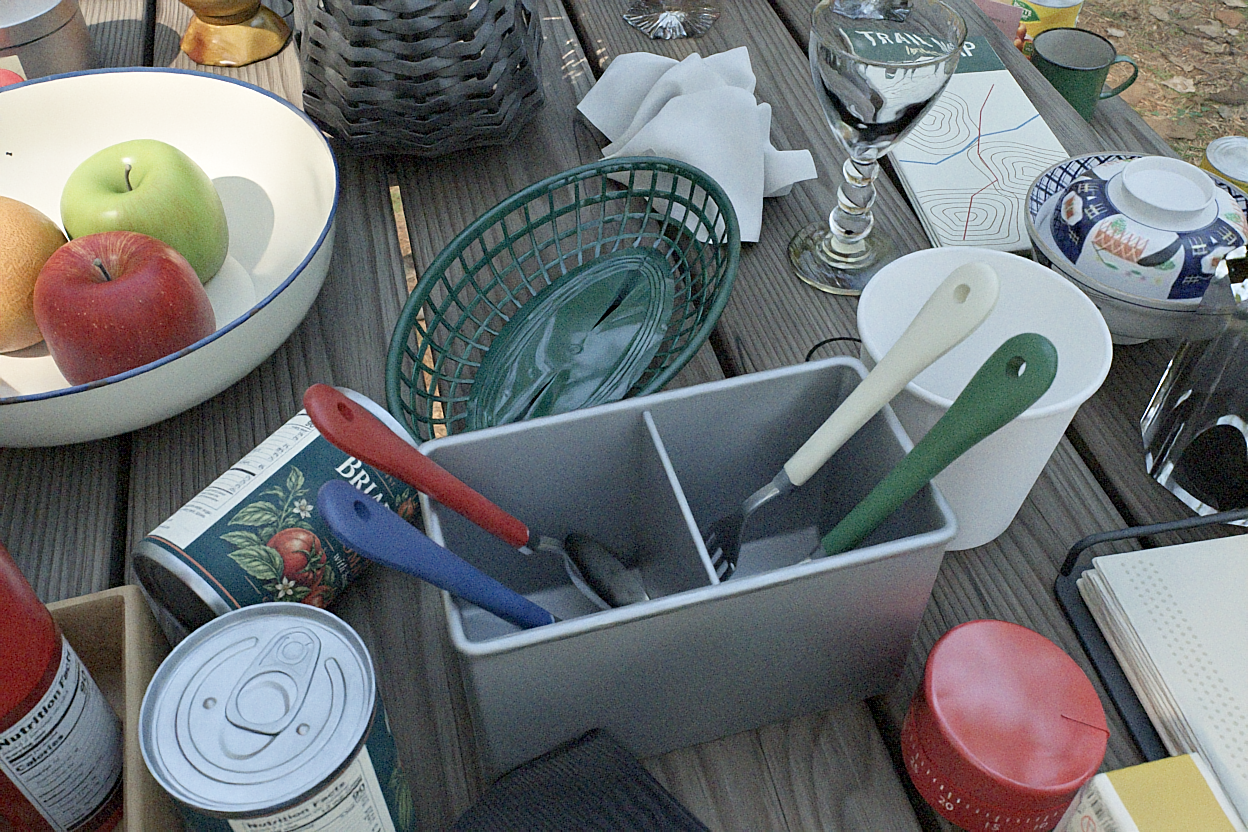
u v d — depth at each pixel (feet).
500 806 1.320
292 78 2.471
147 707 1.090
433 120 1.962
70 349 1.673
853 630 1.313
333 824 1.098
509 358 1.858
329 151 1.863
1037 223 1.901
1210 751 1.328
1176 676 1.395
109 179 1.866
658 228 2.126
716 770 1.398
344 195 2.187
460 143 2.089
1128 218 1.752
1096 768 1.277
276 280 1.961
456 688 1.473
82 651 1.418
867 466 1.408
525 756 1.307
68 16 2.293
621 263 2.020
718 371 1.869
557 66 2.510
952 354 1.694
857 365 1.388
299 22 1.983
